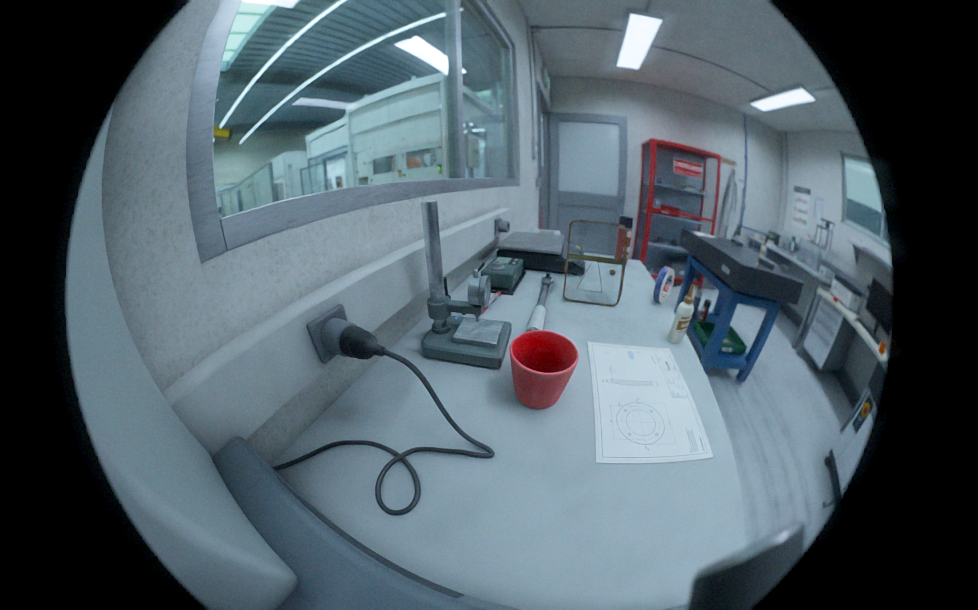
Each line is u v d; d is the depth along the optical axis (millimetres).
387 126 3921
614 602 94
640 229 2974
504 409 382
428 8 2599
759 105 1014
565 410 369
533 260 922
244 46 1554
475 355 465
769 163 1587
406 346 542
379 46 3735
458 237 685
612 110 2439
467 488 261
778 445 558
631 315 622
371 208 431
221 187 5208
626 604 85
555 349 410
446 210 698
